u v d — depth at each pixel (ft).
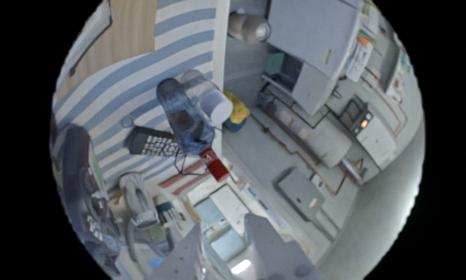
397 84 1.665
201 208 12.811
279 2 2.533
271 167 5.340
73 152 0.192
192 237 0.212
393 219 0.979
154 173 0.934
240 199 13.946
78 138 0.238
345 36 1.812
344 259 1.840
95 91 0.304
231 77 4.755
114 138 0.511
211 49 0.582
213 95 0.496
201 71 0.645
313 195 4.326
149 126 0.650
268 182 4.939
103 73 0.294
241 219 12.155
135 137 0.546
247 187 6.075
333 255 2.533
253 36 2.673
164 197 1.202
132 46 0.301
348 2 1.024
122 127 0.517
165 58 0.468
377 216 2.005
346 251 2.129
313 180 4.861
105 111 0.396
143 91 0.499
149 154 0.687
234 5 2.607
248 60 4.626
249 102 6.708
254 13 3.131
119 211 0.873
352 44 1.835
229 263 9.476
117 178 0.665
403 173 1.630
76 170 0.175
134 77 0.423
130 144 0.549
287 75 6.462
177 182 1.263
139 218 0.552
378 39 1.678
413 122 1.327
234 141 5.914
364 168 4.467
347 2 1.057
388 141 2.580
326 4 1.591
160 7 0.280
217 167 0.361
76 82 0.172
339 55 2.254
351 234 2.701
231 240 11.783
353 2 0.879
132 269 0.456
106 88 0.344
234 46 3.797
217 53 0.627
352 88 3.926
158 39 0.384
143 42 0.323
